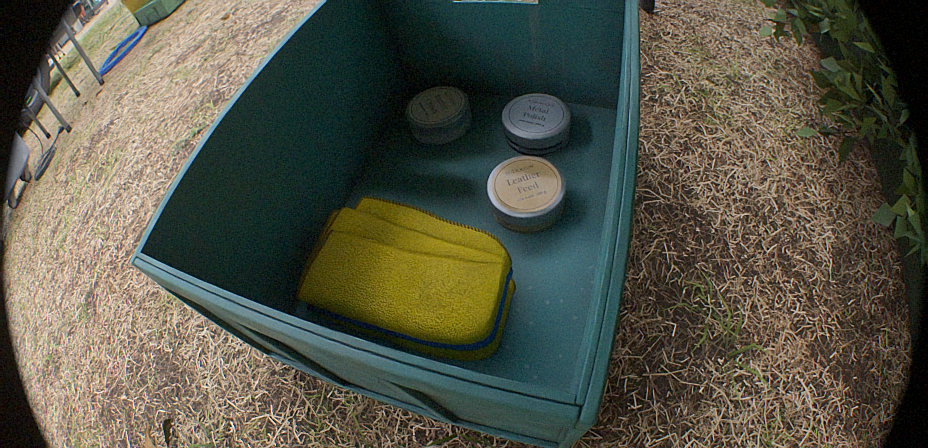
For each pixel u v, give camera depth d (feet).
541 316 1.237
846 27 0.960
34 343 1.649
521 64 1.563
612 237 0.579
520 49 1.499
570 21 1.315
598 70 1.464
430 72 1.737
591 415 0.466
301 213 1.334
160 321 1.538
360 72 1.474
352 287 1.156
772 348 1.075
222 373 1.368
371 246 1.212
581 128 1.578
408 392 0.712
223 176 0.975
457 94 1.638
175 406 1.324
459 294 1.092
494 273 1.114
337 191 1.511
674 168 1.500
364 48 1.455
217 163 0.944
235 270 1.078
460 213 1.467
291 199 1.271
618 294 0.537
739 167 1.449
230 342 1.424
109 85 3.593
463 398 0.537
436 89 1.677
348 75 1.408
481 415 0.863
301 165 1.285
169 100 2.613
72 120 3.570
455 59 1.636
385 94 1.683
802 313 1.105
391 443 1.167
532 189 1.345
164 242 0.817
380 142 1.714
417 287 1.118
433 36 1.555
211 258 0.981
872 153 1.199
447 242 1.196
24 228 2.570
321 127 1.339
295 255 1.341
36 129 4.745
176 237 0.853
